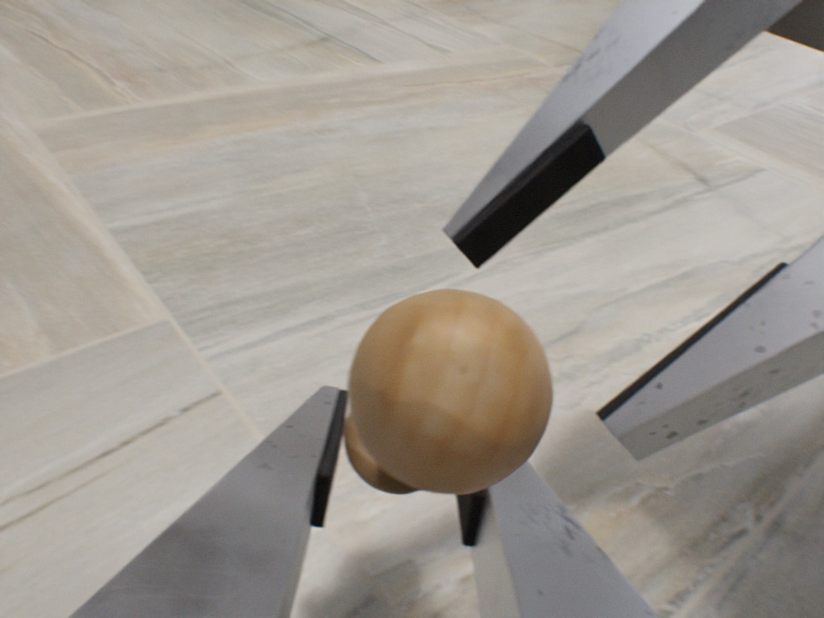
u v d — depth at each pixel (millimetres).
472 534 98
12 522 162
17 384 195
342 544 168
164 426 190
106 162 301
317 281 251
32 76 363
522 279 269
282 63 422
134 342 215
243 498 82
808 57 599
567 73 122
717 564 177
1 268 235
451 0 593
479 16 564
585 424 211
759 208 346
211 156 317
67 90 354
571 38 547
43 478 172
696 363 84
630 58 114
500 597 78
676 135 410
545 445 202
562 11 612
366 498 180
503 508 90
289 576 72
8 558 155
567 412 214
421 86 420
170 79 382
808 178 385
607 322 254
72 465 176
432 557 169
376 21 516
